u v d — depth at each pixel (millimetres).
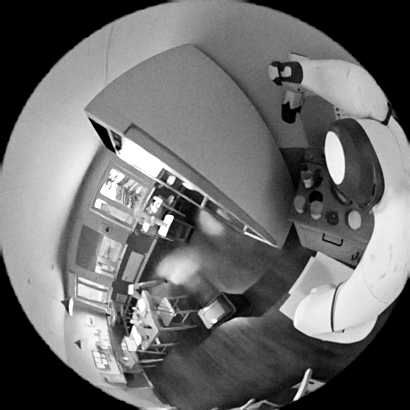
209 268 1929
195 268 2132
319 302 135
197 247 2350
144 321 1256
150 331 1075
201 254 2196
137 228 3317
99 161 2310
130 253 3292
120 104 252
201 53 306
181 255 2570
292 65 95
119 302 2988
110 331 2113
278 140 799
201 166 488
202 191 521
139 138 333
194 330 1445
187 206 3301
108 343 1521
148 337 1016
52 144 451
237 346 936
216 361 891
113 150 611
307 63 63
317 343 381
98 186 2414
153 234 2953
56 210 1080
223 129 505
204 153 482
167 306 1505
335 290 112
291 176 1098
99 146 1928
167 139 387
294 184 1180
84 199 2184
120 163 2674
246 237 1746
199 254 2230
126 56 303
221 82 427
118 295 3052
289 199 1104
